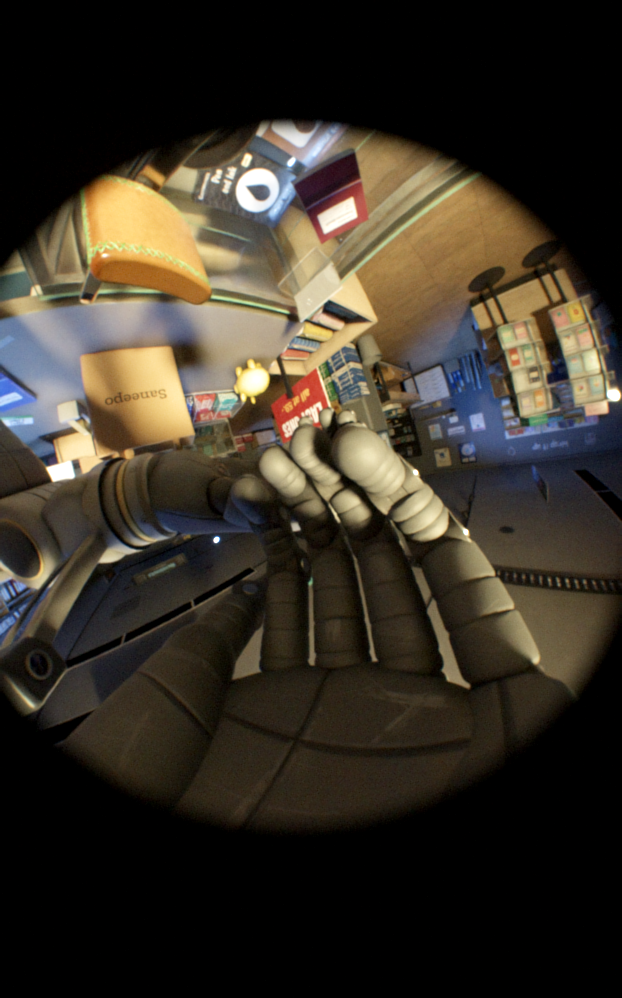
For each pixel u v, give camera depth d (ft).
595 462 5.703
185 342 1.249
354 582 0.194
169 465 0.323
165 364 1.200
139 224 0.189
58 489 0.230
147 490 0.291
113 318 0.756
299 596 0.210
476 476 12.173
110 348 0.947
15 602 5.287
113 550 0.285
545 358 3.590
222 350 1.529
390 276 3.622
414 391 14.232
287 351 3.189
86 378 0.880
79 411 1.236
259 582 0.271
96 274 0.190
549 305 2.754
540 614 2.628
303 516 0.237
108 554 0.279
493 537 6.021
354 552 0.198
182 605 8.519
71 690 3.305
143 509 0.284
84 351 0.841
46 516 0.222
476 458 13.569
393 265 3.243
